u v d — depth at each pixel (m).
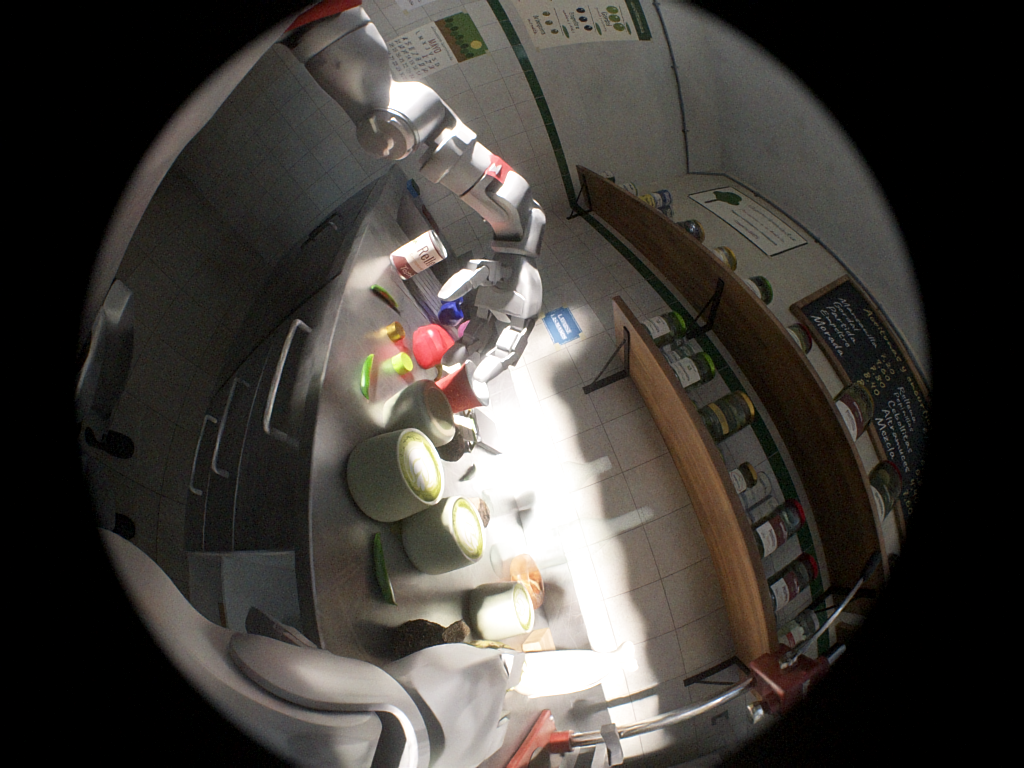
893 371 0.330
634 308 0.919
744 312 0.566
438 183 1.130
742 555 0.335
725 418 0.465
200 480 0.394
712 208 1.010
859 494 0.233
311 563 0.171
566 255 1.176
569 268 1.128
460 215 1.299
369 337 0.396
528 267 0.310
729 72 0.482
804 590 0.318
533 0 0.373
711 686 0.308
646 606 0.511
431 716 0.052
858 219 0.373
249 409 0.378
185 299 0.610
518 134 0.995
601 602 0.558
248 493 0.272
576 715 0.390
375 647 0.173
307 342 0.374
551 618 0.568
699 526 0.554
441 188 1.155
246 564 0.330
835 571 0.265
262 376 0.410
